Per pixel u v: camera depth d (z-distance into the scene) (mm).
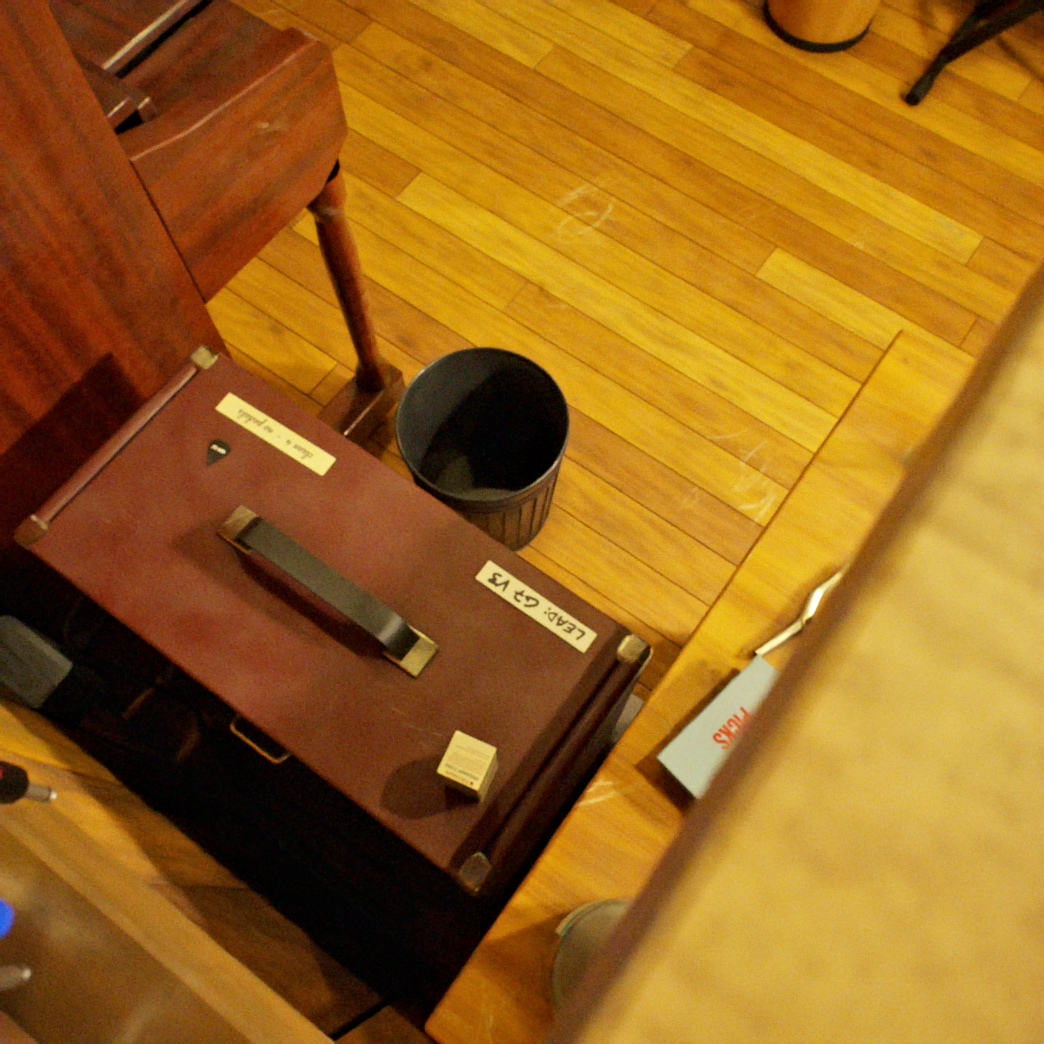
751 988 84
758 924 86
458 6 2035
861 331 1753
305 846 1409
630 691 894
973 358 1735
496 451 1650
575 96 1949
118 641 1298
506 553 832
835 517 697
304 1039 384
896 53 2003
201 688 1227
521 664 796
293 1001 650
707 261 1805
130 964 356
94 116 788
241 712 779
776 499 1628
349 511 844
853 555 125
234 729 893
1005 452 103
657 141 1909
